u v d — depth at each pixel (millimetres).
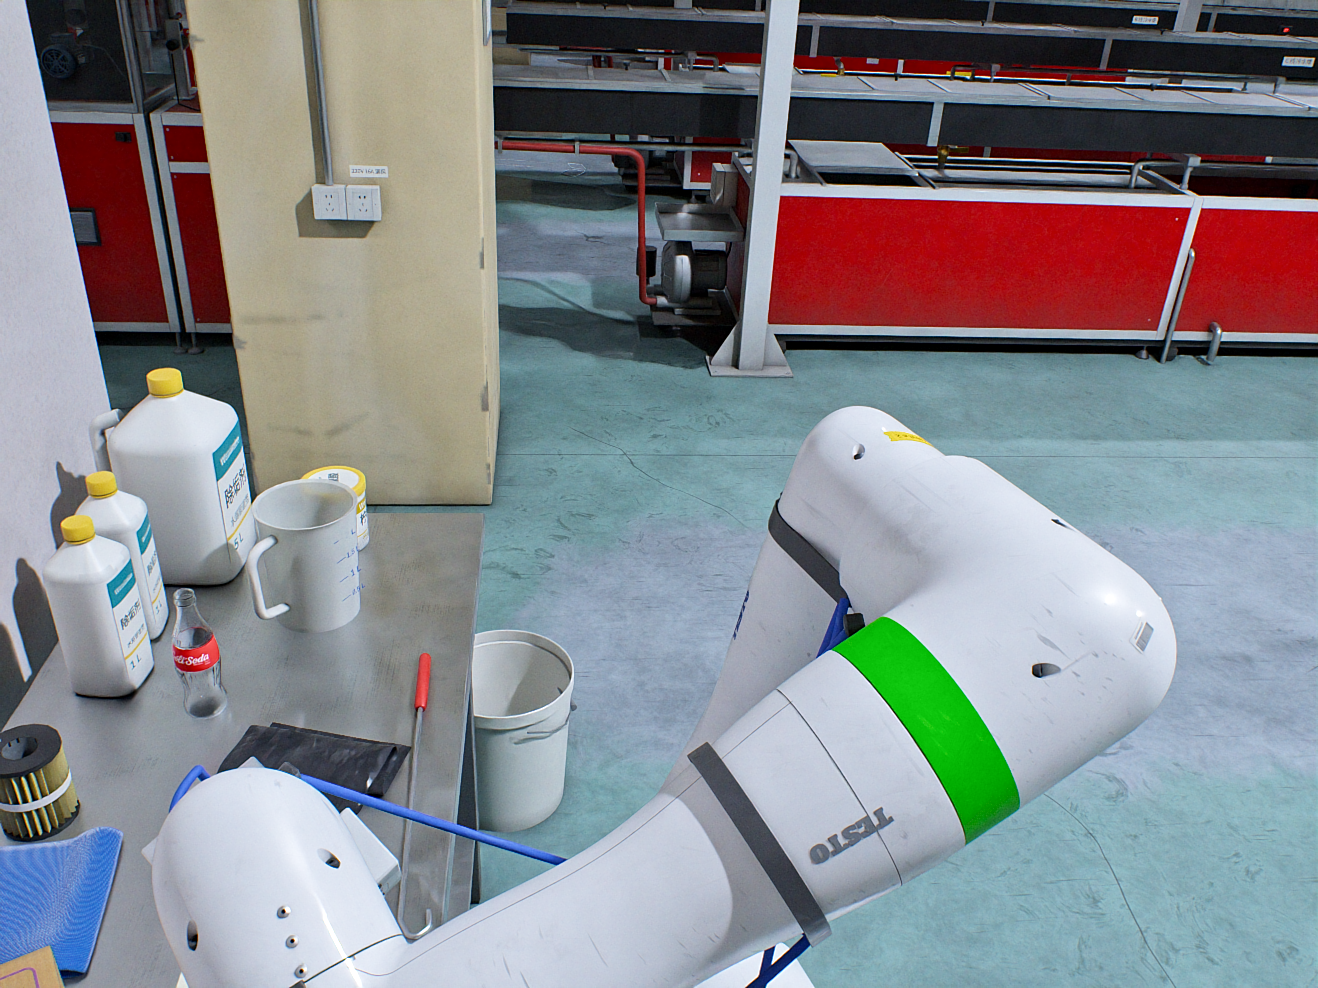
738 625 797
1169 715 2796
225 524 1582
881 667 569
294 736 1317
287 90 2874
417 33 2833
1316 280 4791
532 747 2249
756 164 4168
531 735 2229
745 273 4407
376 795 1274
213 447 1526
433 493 3494
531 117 4347
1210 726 2766
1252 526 3661
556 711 2242
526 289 5334
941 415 4304
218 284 4349
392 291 3162
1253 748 2702
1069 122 4531
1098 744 573
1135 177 4739
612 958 540
